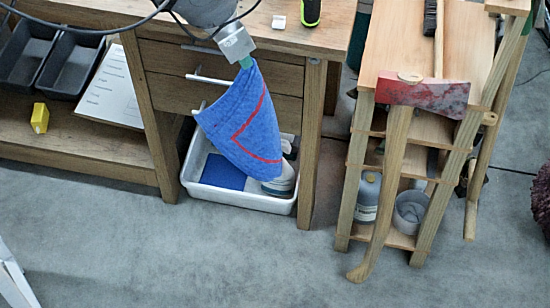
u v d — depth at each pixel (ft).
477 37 5.186
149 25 4.885
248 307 6.783
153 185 7.129
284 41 4.727
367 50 5.111
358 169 5.799
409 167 5.728
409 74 4.701
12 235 7.183
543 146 7.825
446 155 5.546
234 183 7.496
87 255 7.068
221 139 4.821
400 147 5.166
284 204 7.020
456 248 7.141
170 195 7.228
